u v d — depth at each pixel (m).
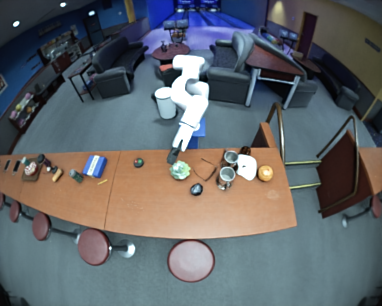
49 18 2.953
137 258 1.540
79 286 1.218
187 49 2.820
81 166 1.092
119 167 1.066
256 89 2.708
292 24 4.016
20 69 2.756
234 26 7.093
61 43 4.426
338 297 0.629
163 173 1.018
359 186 0.915
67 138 2.326
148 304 1.180
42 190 0.972
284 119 2.212
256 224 0.782
